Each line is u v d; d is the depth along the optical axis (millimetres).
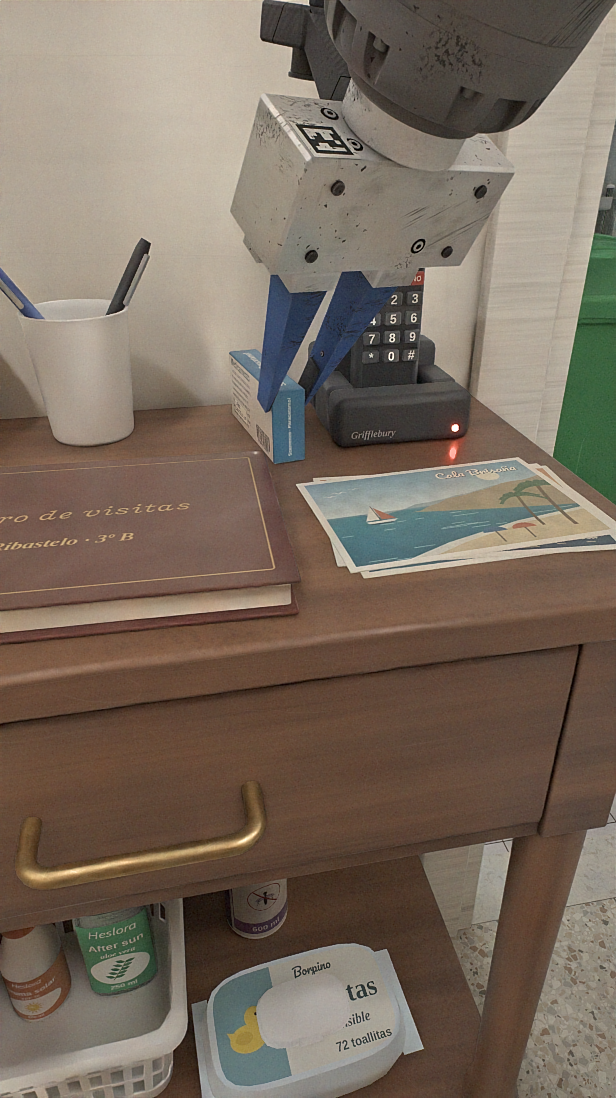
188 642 295
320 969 652
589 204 555
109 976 656
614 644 344
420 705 335
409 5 241
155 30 454
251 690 312
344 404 464
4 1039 648
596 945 999
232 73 473
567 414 1176
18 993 634
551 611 315
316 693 319
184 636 299
